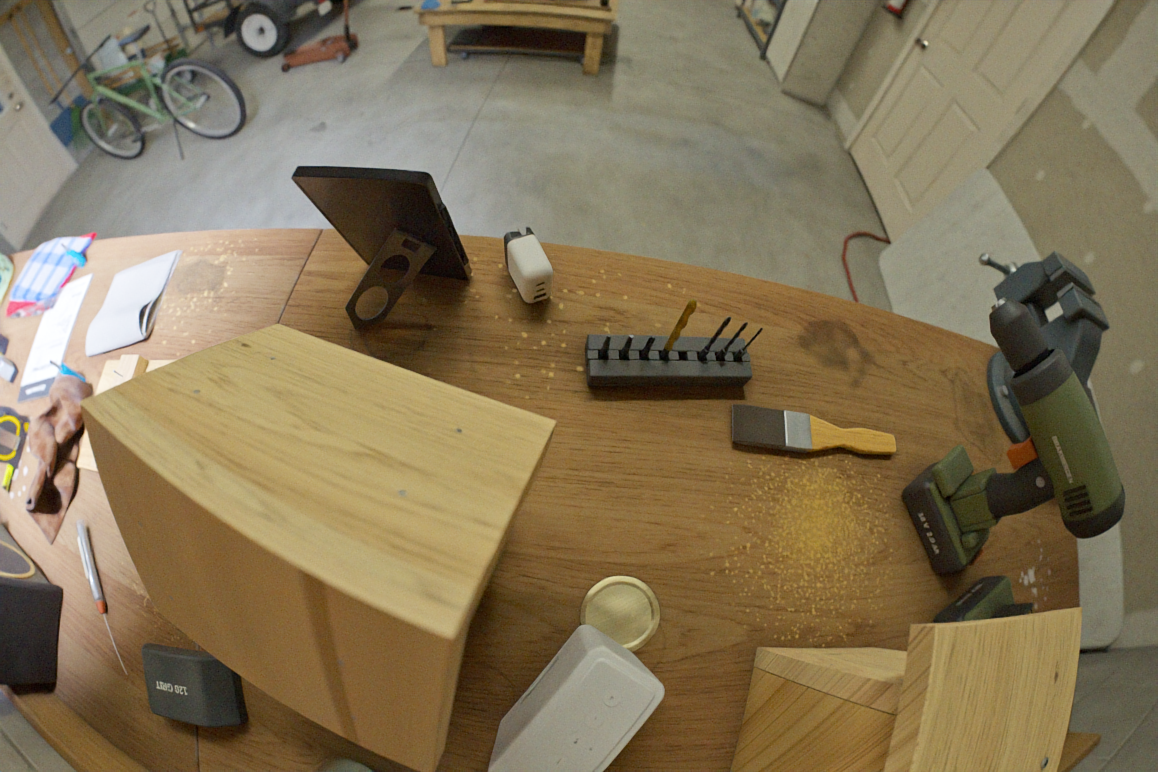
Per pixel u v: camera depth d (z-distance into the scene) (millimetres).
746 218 1797
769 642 327
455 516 147
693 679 311
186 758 206
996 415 456
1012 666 128
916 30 1361
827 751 187
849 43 1945
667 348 384
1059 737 104
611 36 2501
